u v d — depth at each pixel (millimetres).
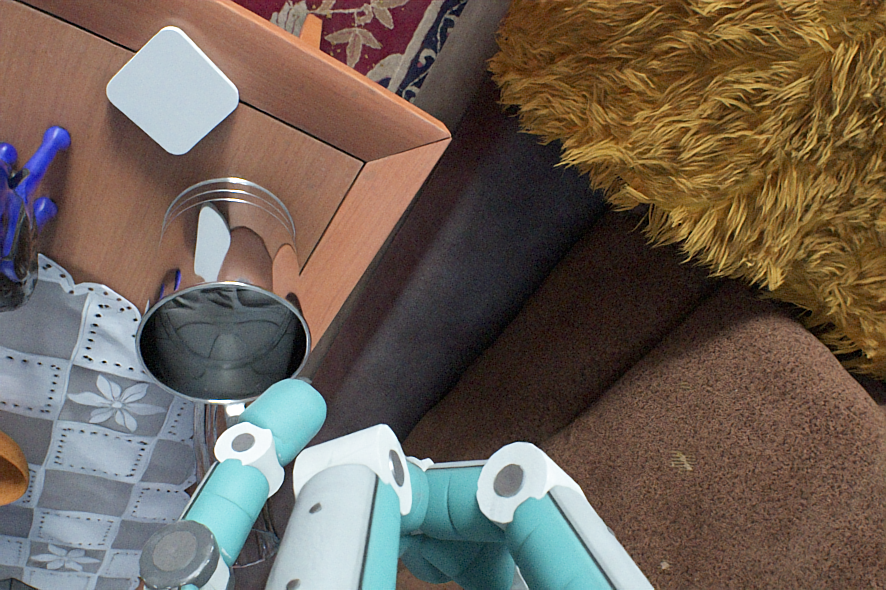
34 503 579
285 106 378
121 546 693
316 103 383
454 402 788
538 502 96
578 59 469
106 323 448
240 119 375
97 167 365
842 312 451
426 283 711
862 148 377
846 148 368
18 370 452
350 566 69
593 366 605
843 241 423
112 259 416
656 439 519
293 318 389
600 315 616
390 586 73
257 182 411
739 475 457
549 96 490
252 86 362
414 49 859
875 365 446
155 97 338
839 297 442
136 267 427
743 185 365
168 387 330
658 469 509
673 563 479
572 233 717
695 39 348
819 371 442
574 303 655
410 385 841
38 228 348
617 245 643
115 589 775
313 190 429
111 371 485
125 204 390
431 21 836
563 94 482
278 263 340
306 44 370
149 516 656
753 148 341
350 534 74
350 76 377
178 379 343
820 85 315
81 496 601
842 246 431
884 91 332
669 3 372
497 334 814
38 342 440
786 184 359
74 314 438
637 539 510
